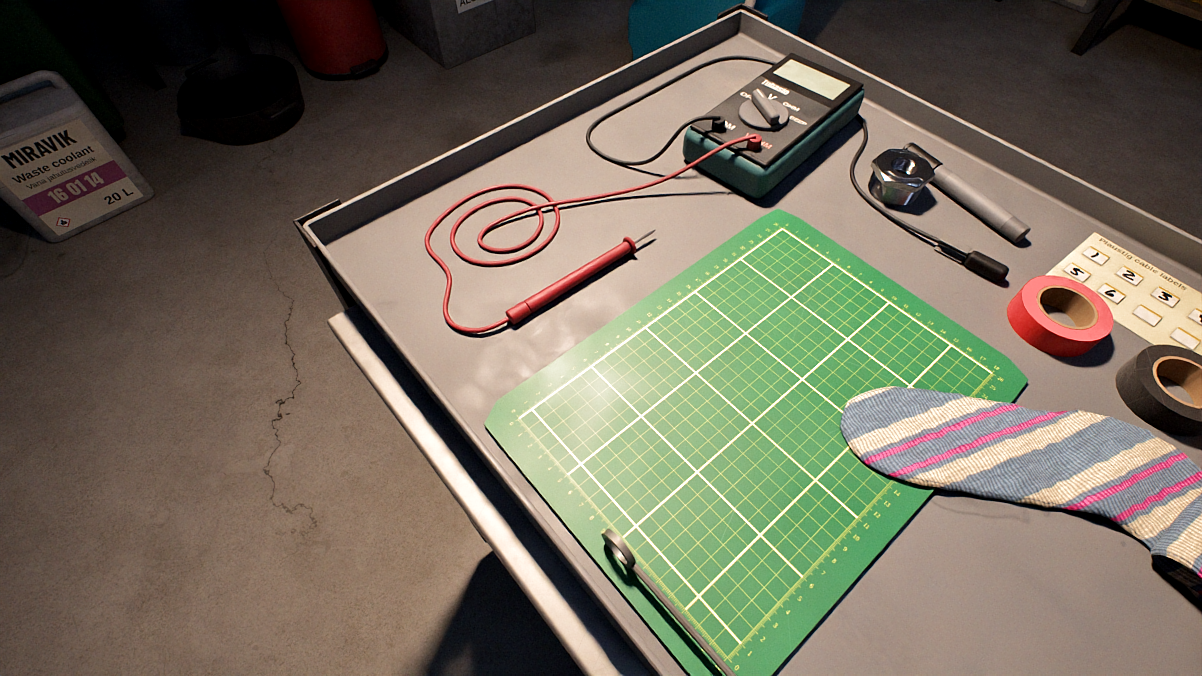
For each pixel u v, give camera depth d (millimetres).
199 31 2102
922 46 2196
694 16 1674
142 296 1529
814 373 400
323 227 466
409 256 467
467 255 468
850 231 481
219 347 1437
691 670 300
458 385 400
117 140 1896
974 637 311
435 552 1159
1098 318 406
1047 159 1826
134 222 1683
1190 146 1860
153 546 1167
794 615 315
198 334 1459
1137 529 339
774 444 371
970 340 415
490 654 1057
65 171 1549
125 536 1178
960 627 314
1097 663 304
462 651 1060
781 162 485
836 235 479
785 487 355
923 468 357
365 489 1232
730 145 480
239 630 1081
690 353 410
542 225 483
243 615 1095
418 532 1181
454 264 462
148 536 1178
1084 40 2121
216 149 1868
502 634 1075
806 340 416
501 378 403
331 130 1921
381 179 1784
